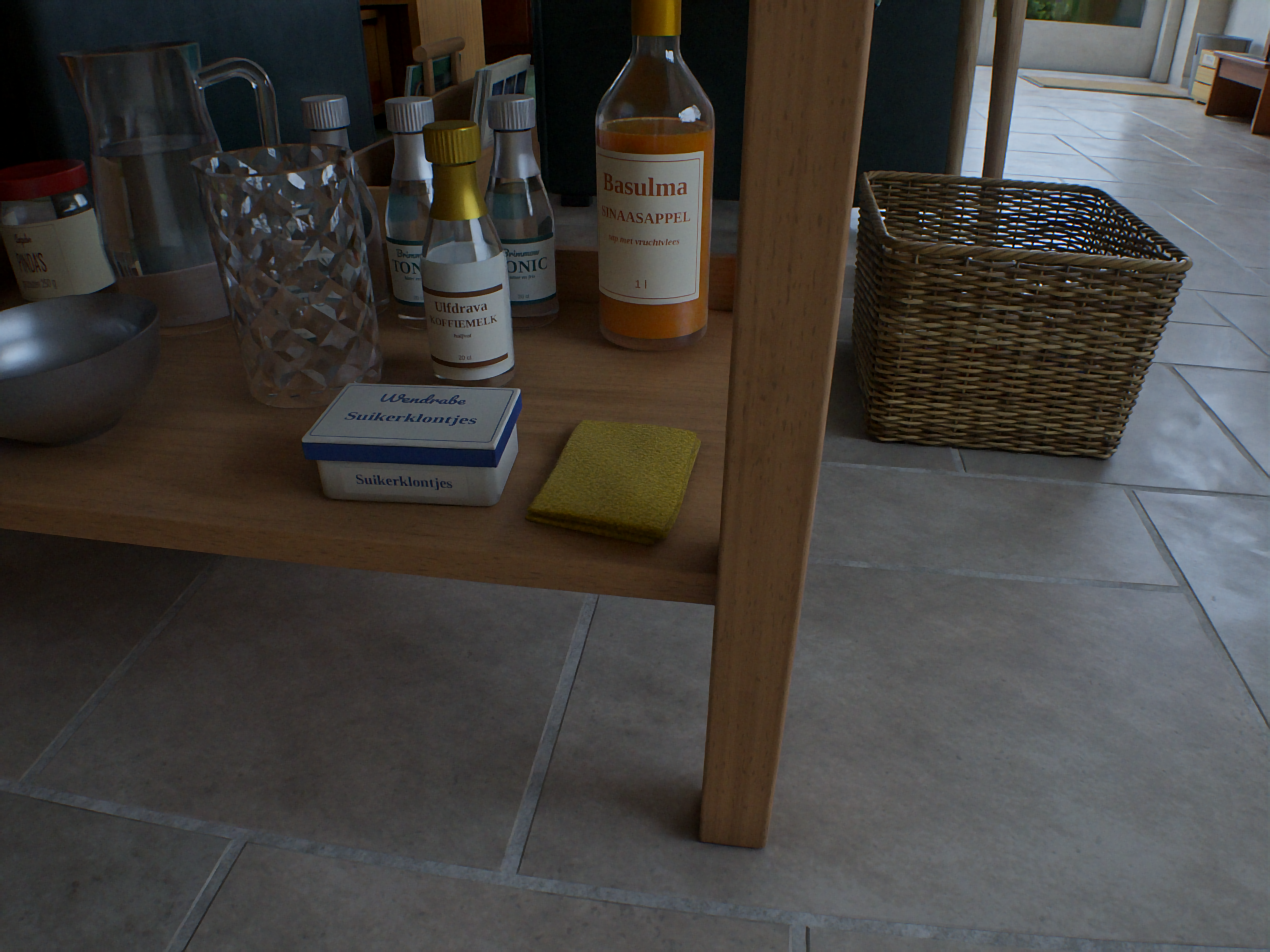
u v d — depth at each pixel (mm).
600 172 580
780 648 408
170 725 569
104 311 567
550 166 1682
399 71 2531
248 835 497
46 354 561
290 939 441
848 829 504
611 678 613
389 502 461
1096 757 545
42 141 860
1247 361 1099
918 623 661
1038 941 440
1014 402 852
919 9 1436
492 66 1211
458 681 609
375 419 456
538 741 563
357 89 1489
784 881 475
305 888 468
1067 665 619
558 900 465
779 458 354
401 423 452
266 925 448
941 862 483
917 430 885
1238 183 2076
